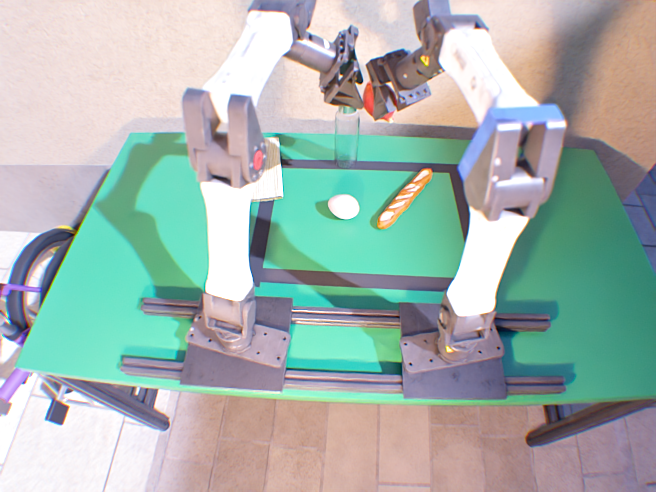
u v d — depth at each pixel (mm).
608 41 926
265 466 1326
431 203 986
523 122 393
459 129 1242
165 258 899
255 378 695
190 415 1433
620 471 1248
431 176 1044
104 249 917
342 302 825
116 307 823
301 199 1000
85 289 851
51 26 1028
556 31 933
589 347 745
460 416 1414
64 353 759
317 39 643
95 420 1413
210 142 504
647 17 848
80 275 873
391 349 761
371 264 880
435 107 1183
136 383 731
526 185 435
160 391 1480
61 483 1269
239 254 590
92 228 957
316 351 762
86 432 1384
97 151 1452
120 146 1424
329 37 1029
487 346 710
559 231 927
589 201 986
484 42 478
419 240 917
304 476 1306
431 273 863
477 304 579
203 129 480
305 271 872
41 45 1079
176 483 1287
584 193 1004
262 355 711
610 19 877
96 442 1363
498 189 432
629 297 810
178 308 788
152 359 754
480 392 669
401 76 660
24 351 760
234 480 1298
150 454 1339
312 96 1193
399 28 989
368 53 1058
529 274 855
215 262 589
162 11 991
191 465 1325
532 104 412
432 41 527
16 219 1890
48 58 1118
